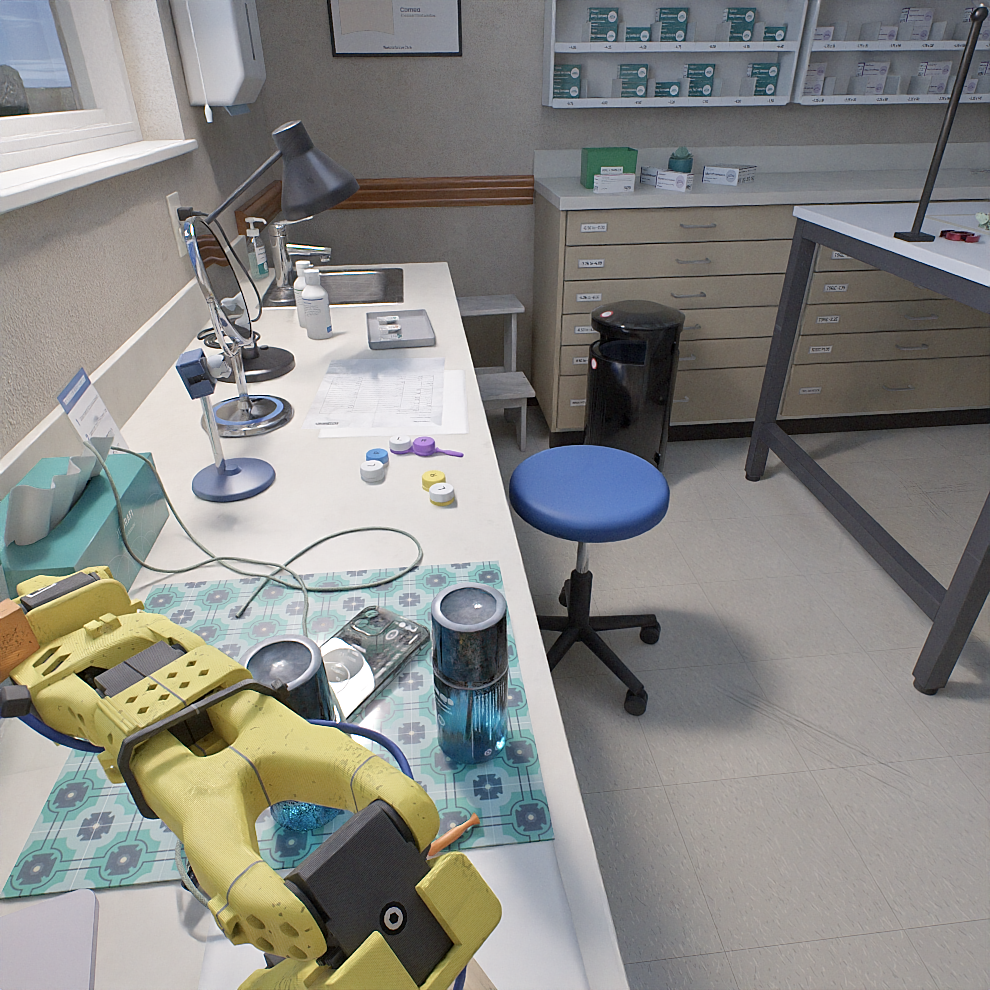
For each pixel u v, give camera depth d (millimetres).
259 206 1993
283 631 642
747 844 1257
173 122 1444
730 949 1106
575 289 2233
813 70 2365
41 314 861
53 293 892
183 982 394
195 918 424
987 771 1385
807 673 1617
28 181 853
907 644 1697
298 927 187
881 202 2196
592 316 2113
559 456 1495
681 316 2085
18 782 508
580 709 1530
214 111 1706
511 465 2503
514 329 2537
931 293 2373
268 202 2136
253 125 2136
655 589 1888
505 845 463
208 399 823
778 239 2236
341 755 234
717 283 2274
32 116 1122
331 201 1095
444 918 197
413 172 2449
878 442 2636
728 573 1946
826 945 1110
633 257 2200
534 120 2405
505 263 2645
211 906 196
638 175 2518
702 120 2463
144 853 458
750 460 2363
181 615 662
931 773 1382
